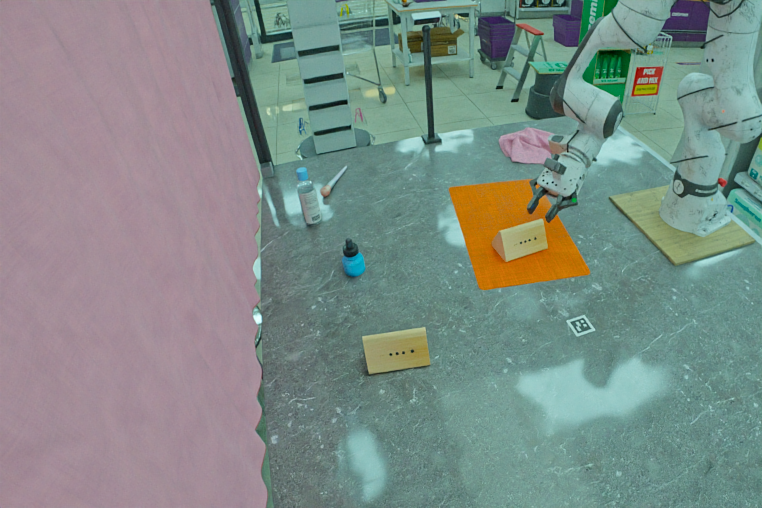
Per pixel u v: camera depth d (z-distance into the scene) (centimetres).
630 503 65.8
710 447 72.1
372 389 81.4
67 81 34.5
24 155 27.9
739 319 93.9
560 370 84.7
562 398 80.2
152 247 47.7
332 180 130.3
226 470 53.7
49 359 27.3
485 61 501.0
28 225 27.1
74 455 26.4
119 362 35.7
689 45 604.5
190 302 55.7
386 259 107.5
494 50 460.8
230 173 95.0
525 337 90.6
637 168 141.5
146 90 53.6
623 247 111.6
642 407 78.5
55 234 29.4
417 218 119.6
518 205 124.0
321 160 143.8
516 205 124.0
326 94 171.6
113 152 40.5
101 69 41.1
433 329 91.9
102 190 39.2
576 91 100.8
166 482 38.0
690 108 99.9
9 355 23.4
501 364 85.8
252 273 99.5
